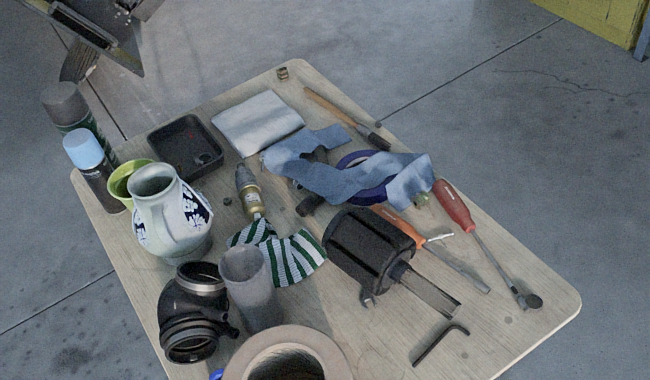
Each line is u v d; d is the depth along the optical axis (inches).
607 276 63.59
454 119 82.99
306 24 104.08
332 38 100.16
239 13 109.52
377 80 91.04
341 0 107.82
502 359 30.70
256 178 41.84
